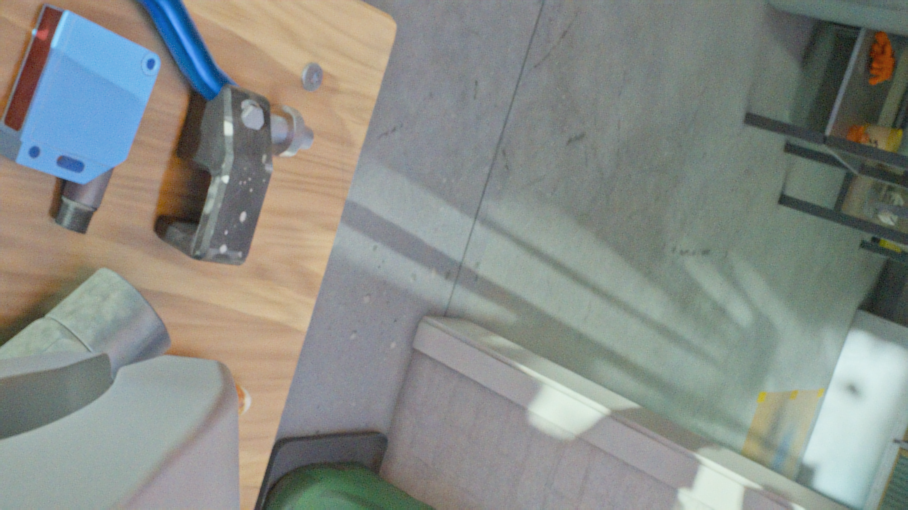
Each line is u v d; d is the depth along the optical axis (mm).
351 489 1804
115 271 388
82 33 329
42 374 204
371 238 1773
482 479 1868
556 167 2226
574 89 2183
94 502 144
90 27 330
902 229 4349
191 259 417
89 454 158
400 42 1671
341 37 448
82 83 334
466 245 2029
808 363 4764
